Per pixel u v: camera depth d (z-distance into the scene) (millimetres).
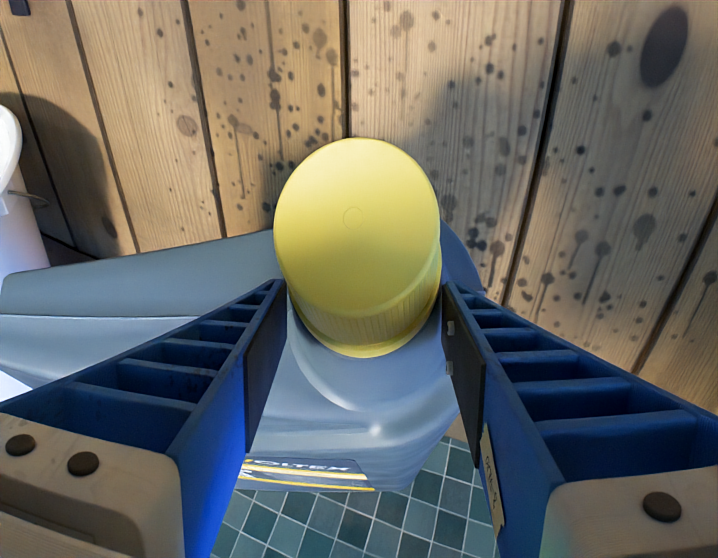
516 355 83
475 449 83
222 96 445
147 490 56
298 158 435
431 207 117
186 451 65
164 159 526
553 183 325
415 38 331
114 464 60
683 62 244
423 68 338
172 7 425
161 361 102
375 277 113
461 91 331
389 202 122
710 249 277
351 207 125
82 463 59
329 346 132
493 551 344
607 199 307
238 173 481
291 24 376
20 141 458
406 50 339
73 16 497
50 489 55
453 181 367
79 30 499
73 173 633
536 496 52
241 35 404
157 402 77
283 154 441
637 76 264
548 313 375
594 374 74
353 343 125
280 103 417
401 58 343
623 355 353
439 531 369
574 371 79
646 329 331
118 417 78
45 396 79
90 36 494
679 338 317
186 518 63
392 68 350
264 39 395
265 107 427
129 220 622
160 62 463
